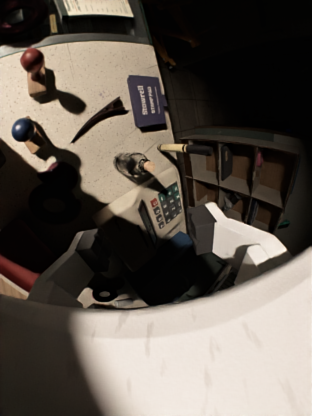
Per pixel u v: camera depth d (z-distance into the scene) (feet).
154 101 0.744
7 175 0.417
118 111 0.682
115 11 0.270
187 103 4.390
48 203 0.626
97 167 0.752
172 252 1.309
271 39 1.086
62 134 0.545
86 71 0.448
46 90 0.356
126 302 1.311
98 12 0.237
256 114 8.284
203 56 2.655
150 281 1.097
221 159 4.046
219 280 4.867
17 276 0.545
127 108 0.706
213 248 0.194
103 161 0.762
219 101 5.508
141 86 0.643
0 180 0.396
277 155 3.127
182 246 1.343
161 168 1.067
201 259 6.114
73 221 0.765
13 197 0.472
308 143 2.133
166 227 1.243
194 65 3.714
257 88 5.474
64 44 0.288
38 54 0.179
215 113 5.642
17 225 0.510
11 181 0.442
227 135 4.235
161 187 1.035
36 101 0.375
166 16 1.953
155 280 1.122
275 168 3.398
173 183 1.099
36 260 0.638
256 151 2.916
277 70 5.871
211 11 1.280
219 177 4.432
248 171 4.323
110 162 0.793
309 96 6.953
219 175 4.387
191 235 0.224
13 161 0.418
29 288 0.603
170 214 1.213
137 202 0.862
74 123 0.560
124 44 0.458
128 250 0.906
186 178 5.899
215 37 1.920
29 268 0.611
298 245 3.645
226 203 5.136
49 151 0.535
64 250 0.775
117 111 0.679
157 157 1.003
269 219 4.443
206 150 0.663
